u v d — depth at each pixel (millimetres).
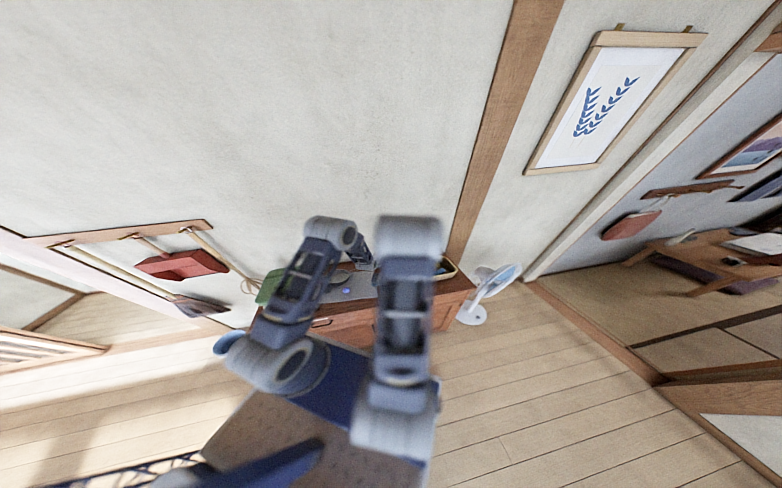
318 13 432
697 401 947
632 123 791
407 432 241
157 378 1268
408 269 243
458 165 799
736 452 873
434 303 977
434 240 235
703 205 1516
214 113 524
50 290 1787
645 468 854
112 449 984
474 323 1497
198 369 1306
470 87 598
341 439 380
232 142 582
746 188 1447
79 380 1279
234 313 1326
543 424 993
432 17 471
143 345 1480
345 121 599
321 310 831
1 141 483
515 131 737
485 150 761
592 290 1748
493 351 1321
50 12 367
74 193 599
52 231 672
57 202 608
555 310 1582
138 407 1134
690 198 1392
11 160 513
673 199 1354
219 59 453
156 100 483
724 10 580
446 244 1212
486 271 1145
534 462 884
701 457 874
